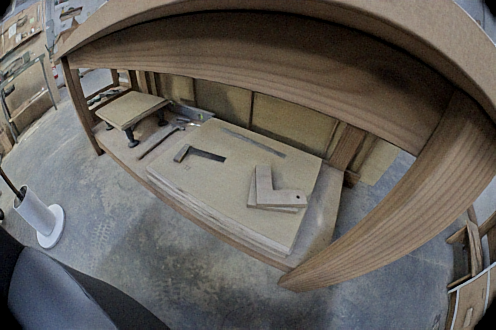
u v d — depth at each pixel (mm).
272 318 416
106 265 456
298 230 479
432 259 475
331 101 140
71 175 733
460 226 568
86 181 728
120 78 2076
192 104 1120
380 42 87
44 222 391
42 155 799
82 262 421
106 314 120
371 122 130
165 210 694
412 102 97
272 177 600
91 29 115
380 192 843
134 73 1061
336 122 713
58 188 642
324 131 789
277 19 116
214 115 867
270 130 951
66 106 1467
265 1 68
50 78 1298
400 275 471
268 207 491
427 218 103
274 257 450
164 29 167
